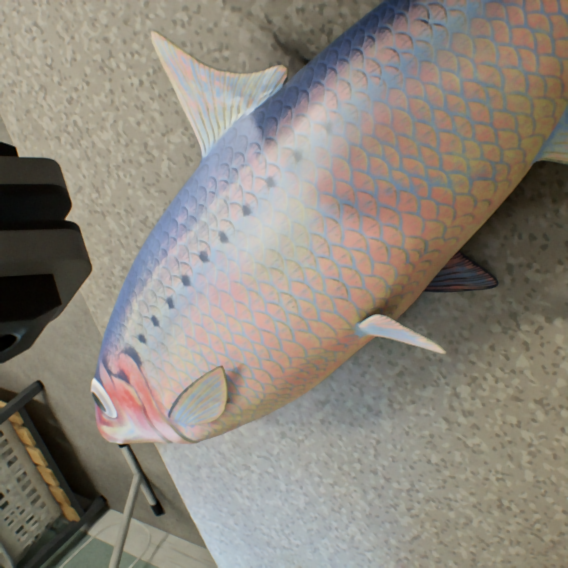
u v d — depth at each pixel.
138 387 0.205
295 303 0.161
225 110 0.167
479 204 0.138
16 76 0.232
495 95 0.126
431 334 0.188
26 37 0.219
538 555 0.207
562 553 0.201
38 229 0.120
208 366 0.183
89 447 2.761
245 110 0.164
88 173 0.235
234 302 0.170
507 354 0.178
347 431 0.227
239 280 0.167
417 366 0.197
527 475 0.194
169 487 2.547
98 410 0.234
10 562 2.695
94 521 2.926
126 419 0.221
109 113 0.215
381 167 0.141
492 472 0.201
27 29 0.217
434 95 0.131
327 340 0.164
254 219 0.162
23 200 0.123
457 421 0.199
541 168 0.149
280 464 0.258
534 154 0.133
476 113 0.129
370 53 0.137
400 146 0.137
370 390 0.212
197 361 0.184
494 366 0.182
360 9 0.153
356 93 0.140
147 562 2.687
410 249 0.145
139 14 0.189
